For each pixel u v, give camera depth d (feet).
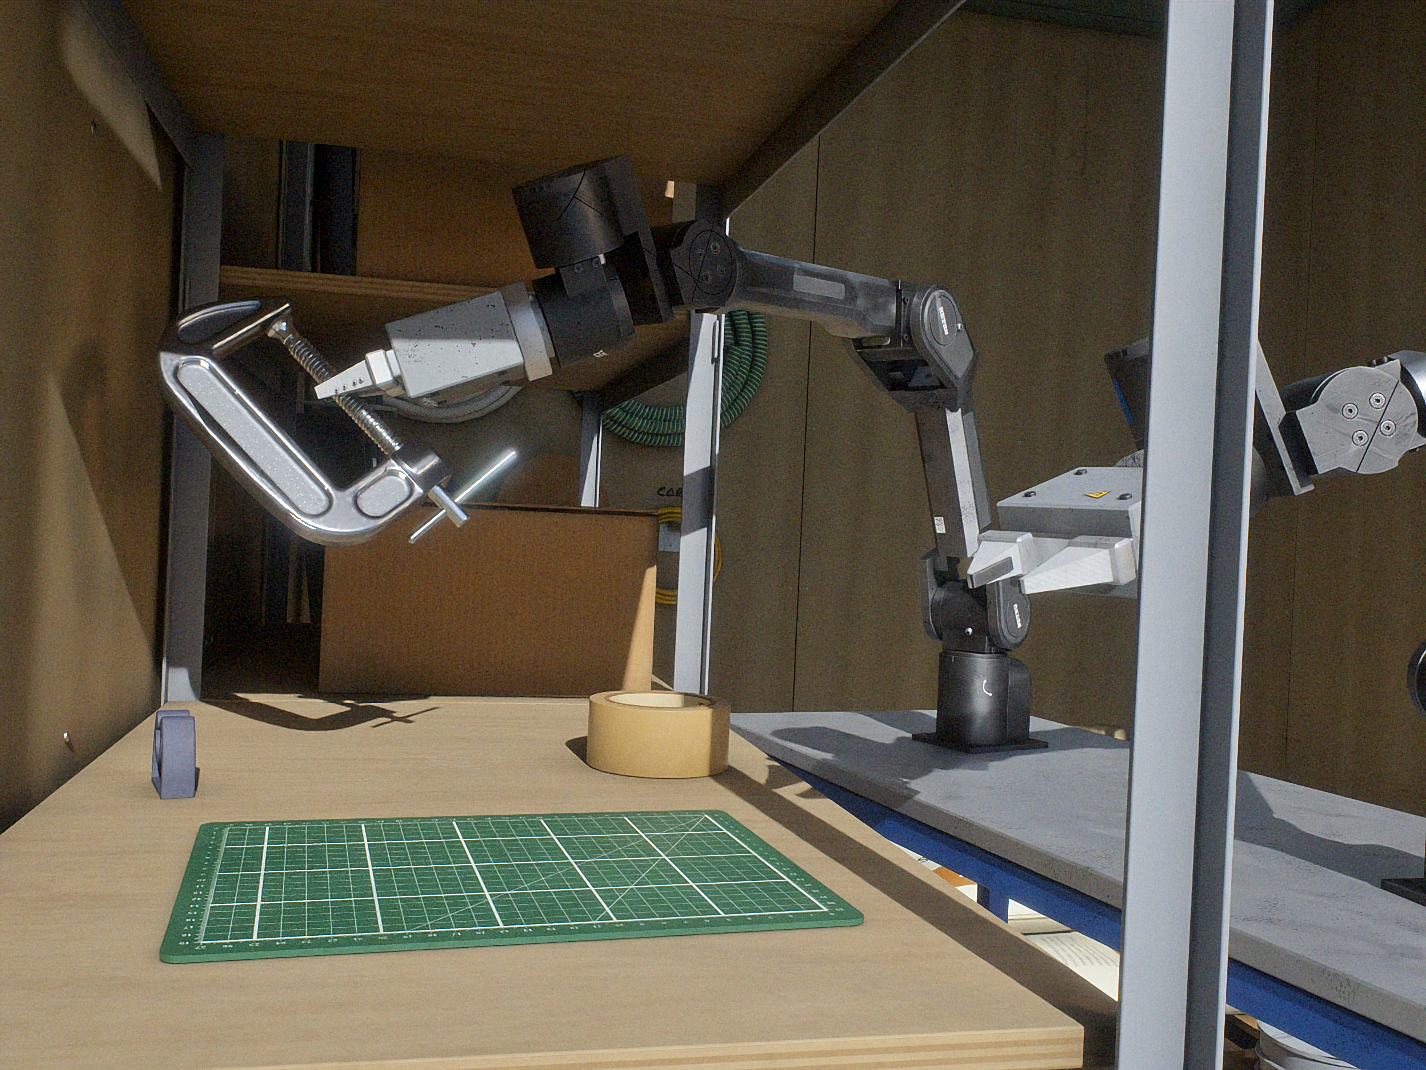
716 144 3.648
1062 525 2.144
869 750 3.749
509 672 4.144
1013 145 10.968
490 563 4.127
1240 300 1.493
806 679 10.620
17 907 1.841
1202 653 1.526
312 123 3.625
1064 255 11.091
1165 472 1.511
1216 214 1.521
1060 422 11.107
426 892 1.965
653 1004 1.585
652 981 1.664
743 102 3.271
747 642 10.501
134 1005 1.508
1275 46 10.905
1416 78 9.327
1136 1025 1.514
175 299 3.806
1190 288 1.515
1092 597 11.202
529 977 1.658
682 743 2.964
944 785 3.284
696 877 2.115
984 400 10.943
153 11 2.839
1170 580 1.515
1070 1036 1.574
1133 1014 1.512
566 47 2.942
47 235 2.489
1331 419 2.272
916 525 10.820
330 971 1.646
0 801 2.354
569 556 4.177
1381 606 9.435
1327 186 10.199
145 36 2.997
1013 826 2.860
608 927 1.838
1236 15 1.523
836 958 1.785
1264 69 1.471
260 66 3.168
